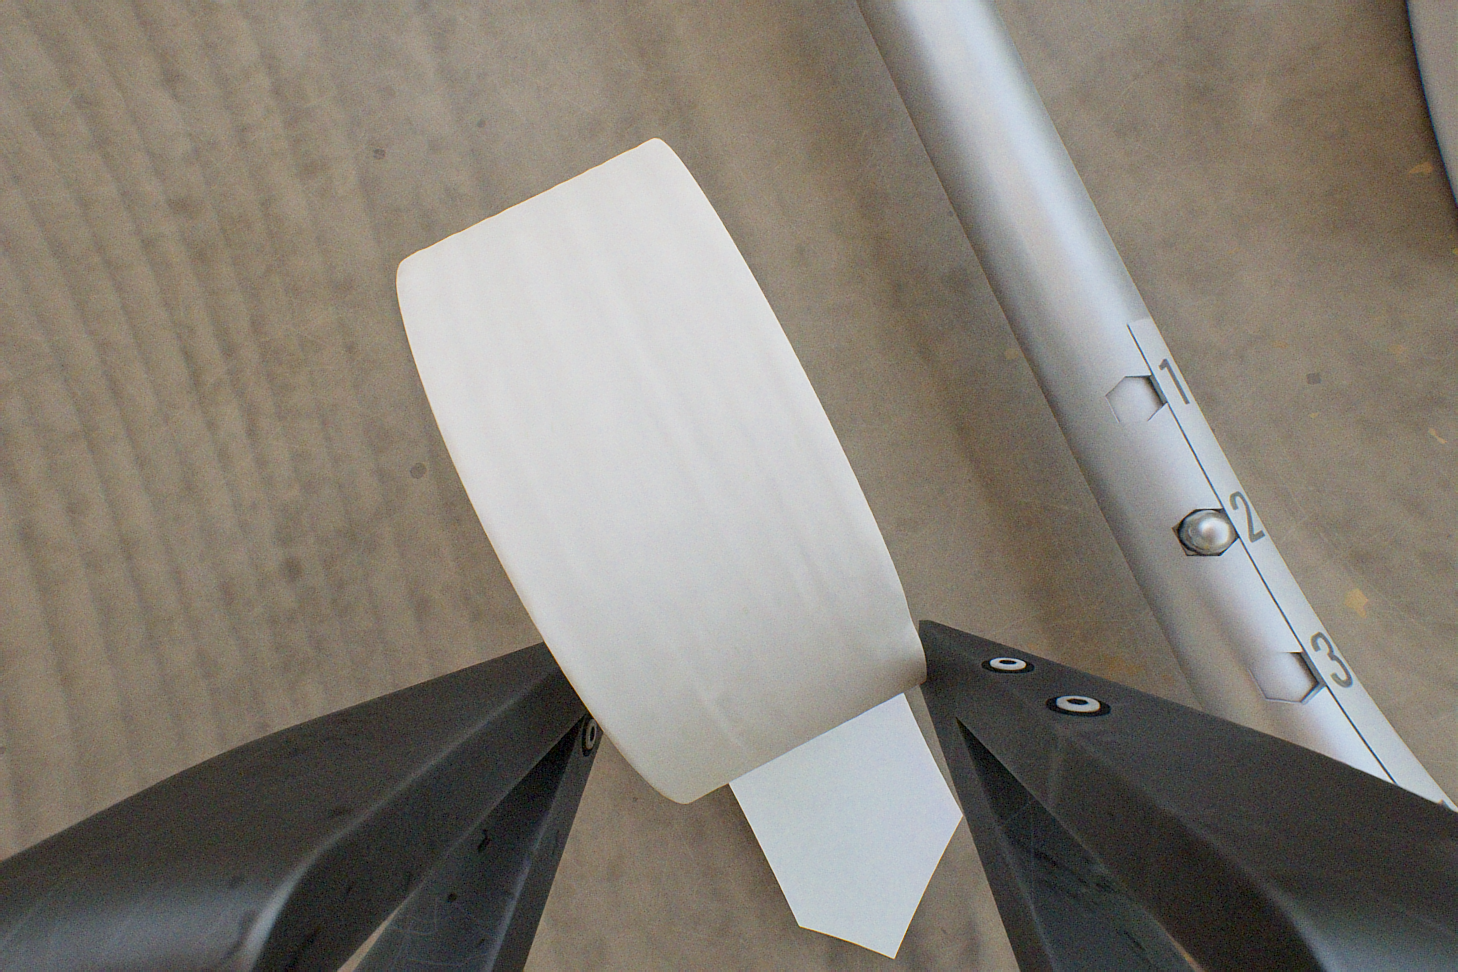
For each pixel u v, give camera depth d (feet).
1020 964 0.305
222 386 0.638
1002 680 0.307
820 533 0.301
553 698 0.327
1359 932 0.168
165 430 0.634
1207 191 0.619
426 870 0.232
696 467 0.293
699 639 0.306
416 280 0.337
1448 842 0.197
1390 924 0.170
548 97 0.661
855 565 0.309
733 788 0.535
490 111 0.662
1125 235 0.617
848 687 0.346
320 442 0.626
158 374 0.642
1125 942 0.284
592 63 0.664
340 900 0.194
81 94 0.679
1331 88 0.625
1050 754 0.266
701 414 0.293
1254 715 0.453
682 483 0.293
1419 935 0.169
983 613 0.579
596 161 0.651
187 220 0.660
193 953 0.172
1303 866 0.181
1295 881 0.176
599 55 0.665
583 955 0.559
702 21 0.664
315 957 0.188
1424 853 0.192
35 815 0.595
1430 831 0.201
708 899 0.560
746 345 0.295
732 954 0.554
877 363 0.612
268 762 0.232
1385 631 0.565
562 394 0.297
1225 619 0.454
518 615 0.597
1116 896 0.296
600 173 0.357
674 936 0.557
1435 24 0.605
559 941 0.561
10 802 0.597
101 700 0.604
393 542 0.611
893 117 0.642
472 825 0.260
